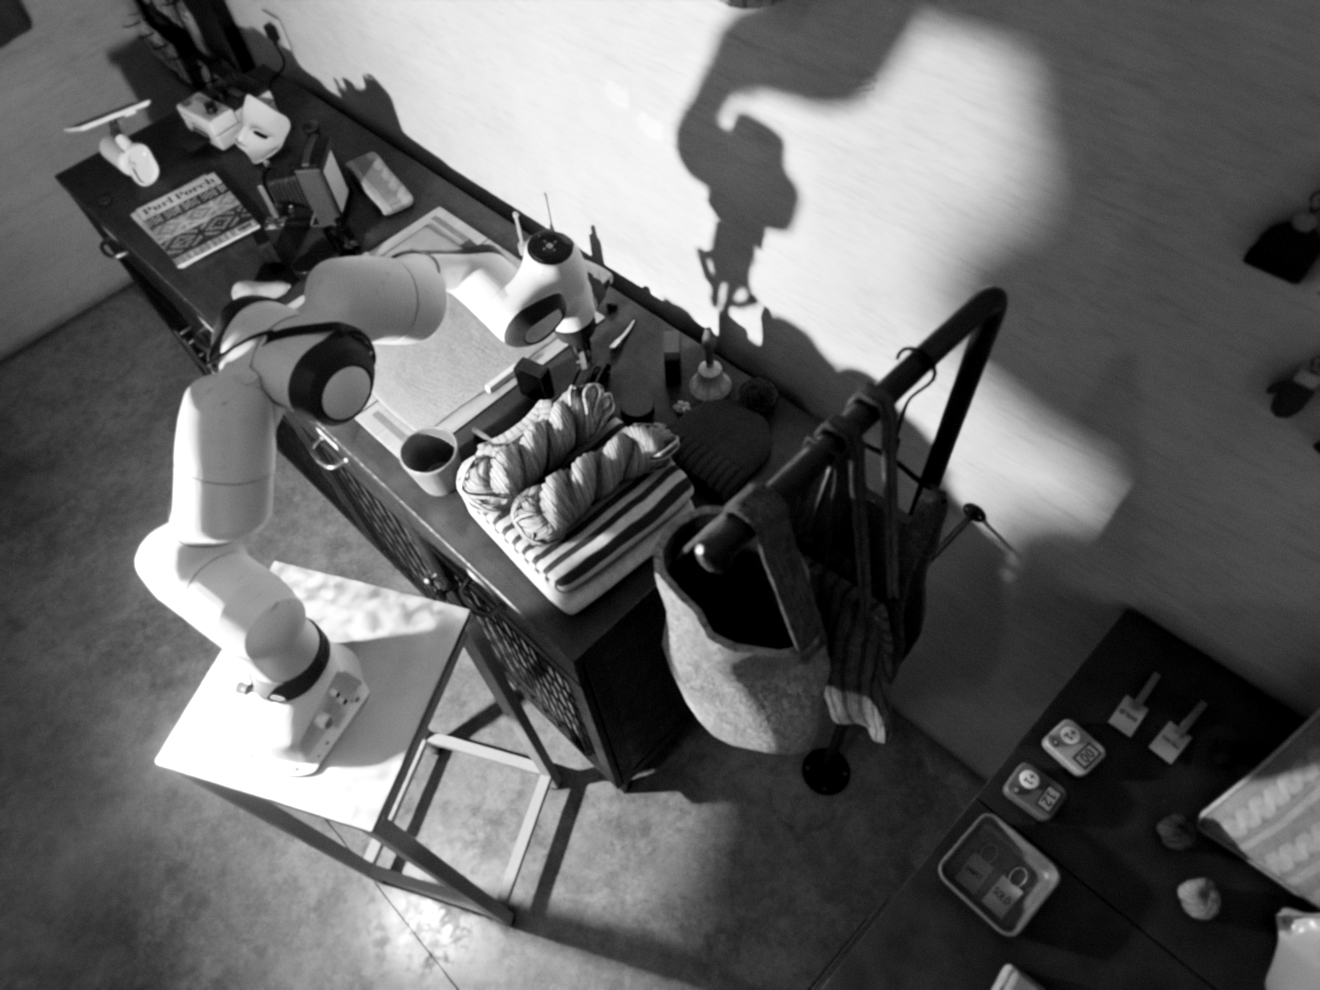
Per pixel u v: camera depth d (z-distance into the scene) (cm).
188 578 110.2
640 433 144.1
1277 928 116.6
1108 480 129.4
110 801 243.8
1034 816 125.9
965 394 99.9
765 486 74.8
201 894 228.1
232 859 232.2
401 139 230.4
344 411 102.4
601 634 145.2
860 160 124.2
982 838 125.3
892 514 89.9
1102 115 95.9
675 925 214.2
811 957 207.9
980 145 109.0
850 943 138.3
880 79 113.3
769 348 170.5
